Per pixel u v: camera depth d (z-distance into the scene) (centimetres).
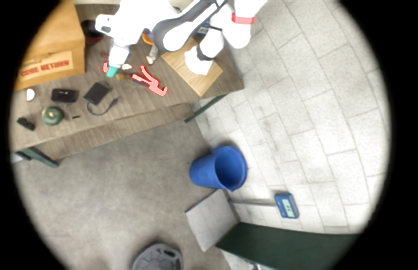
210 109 179.9
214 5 41.7
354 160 92.8
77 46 51.9
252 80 132.2
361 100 81.9
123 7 40.4
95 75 71.1
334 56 85.9
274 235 147.4
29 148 61.7
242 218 194.8
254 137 147.6
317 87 98.6
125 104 75.1
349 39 76.6
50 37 44.2
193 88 98.7
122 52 49.5
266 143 140.2
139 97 79.7
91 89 67.4
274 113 127.1
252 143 151.3
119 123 135.8
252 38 120.7
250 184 168.6
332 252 96.7
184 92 95.2
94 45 74.3
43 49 44.0
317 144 108.6
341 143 96.7
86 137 119.6
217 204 180.0
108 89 71.4
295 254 114.3
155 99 84.1
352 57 78.8
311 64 97.0
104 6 82.6
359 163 90.7
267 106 129.4
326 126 101.1
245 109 145.9
